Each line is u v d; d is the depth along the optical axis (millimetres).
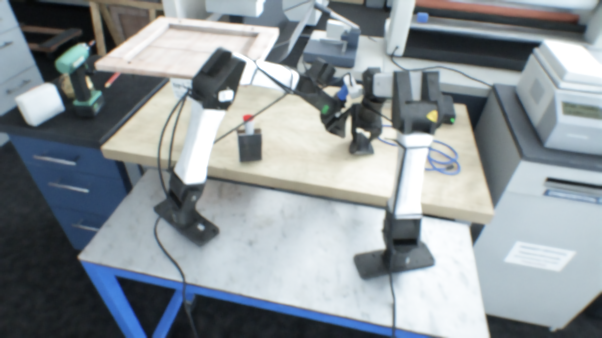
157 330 1363
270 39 1198
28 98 1184
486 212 1015
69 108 1325
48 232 1935
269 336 1568
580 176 1090
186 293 1541
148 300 1670
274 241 947
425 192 1066
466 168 1157
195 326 1588
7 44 2198
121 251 904
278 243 943
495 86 1402
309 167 1130
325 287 852
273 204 1046
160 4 2705
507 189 1173
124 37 3277
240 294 836
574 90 1080
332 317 821
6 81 2278
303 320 1629
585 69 1069
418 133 762
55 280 1725
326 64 1000
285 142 1222
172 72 995
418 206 811
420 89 783
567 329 1643
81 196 1458
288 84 926
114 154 1166
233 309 1654
